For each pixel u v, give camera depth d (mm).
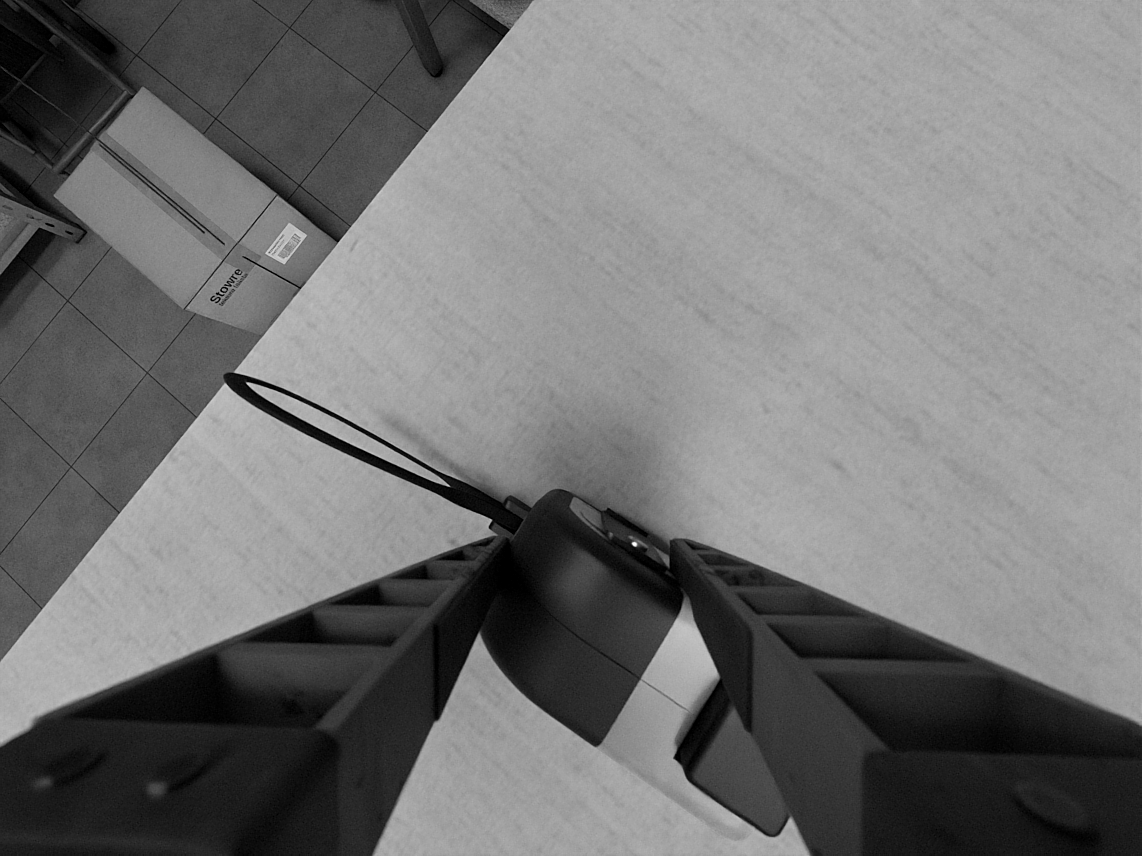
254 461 189
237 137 1159
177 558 189
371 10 1154
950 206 174
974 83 177
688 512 174
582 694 101
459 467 182
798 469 172
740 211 180
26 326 1170
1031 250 171
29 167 1202
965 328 171
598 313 182
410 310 188
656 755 99
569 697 101
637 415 178
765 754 63
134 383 1136
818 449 172
